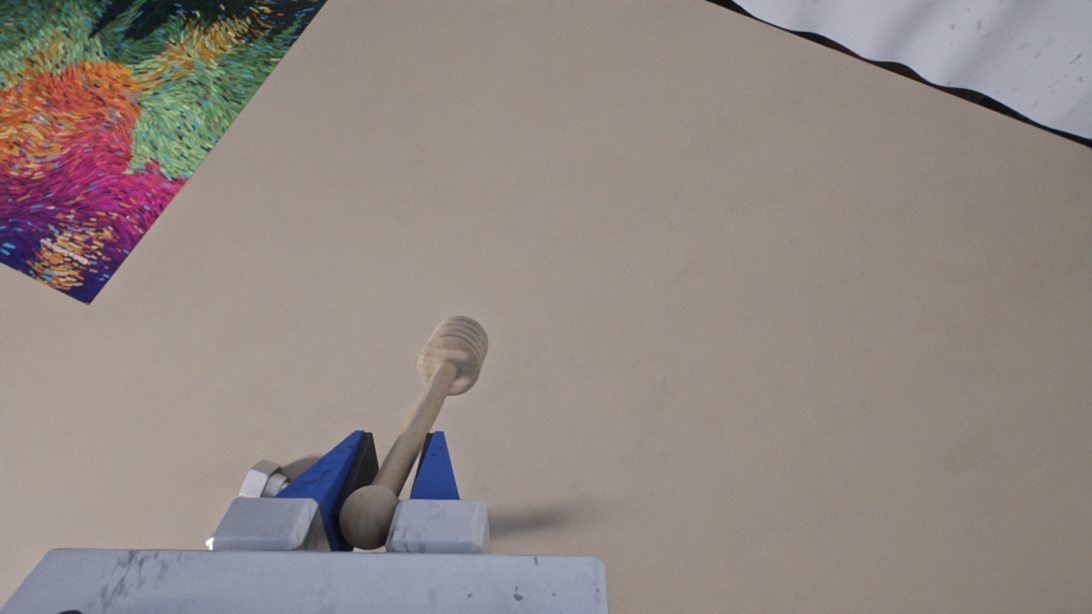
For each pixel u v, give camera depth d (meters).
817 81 0.605
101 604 0.094
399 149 0.573
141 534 0.452
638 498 0.464
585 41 0.621
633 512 0.460
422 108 0.590
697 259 0.535
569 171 0.566
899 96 0.600
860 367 0.502
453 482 0.130
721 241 0.542
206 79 0.600
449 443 0.477
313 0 0.637
